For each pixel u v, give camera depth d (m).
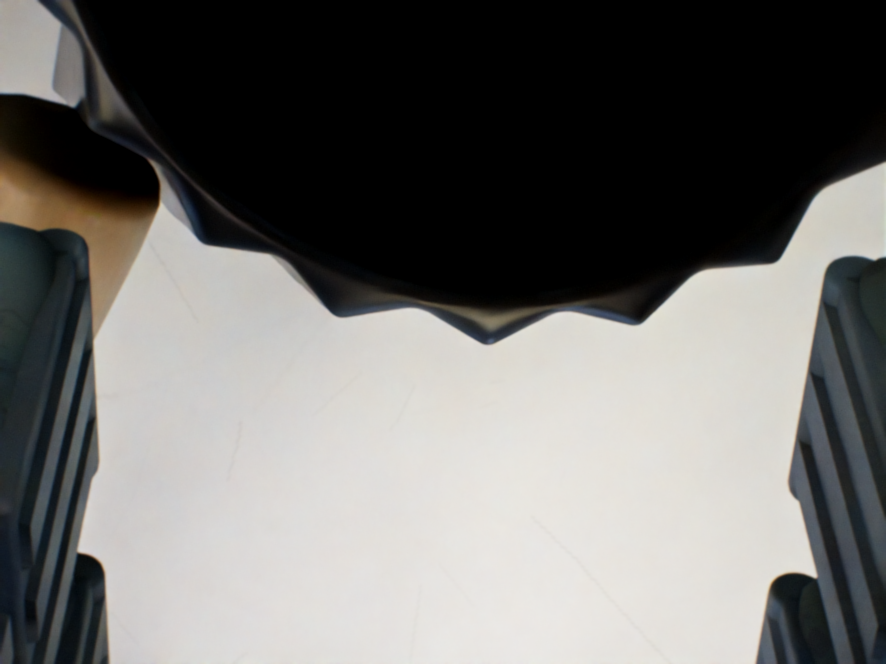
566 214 0.211
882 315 0.148
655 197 0.200
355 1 0.261
